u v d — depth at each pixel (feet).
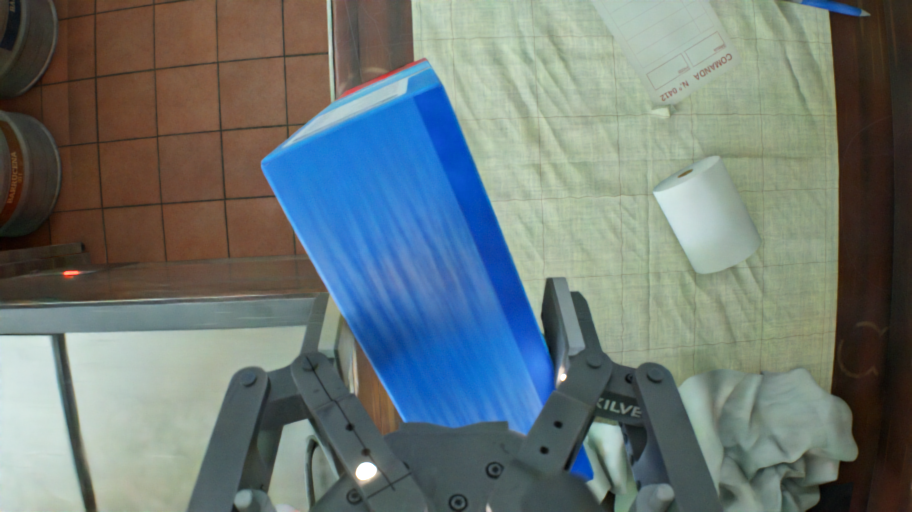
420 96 0.473
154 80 4.777
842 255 1.538
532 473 0.412
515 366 0.593
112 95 4.780
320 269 0.533
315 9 4.749
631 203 1.508
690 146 1.495
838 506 1.621
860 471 1.611
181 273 3.435
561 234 1.513
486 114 1.479
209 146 4.846
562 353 0.563
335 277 0.538
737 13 1.462
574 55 1.467
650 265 1.523
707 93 1.483
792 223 1.522
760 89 1.484
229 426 0.468
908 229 1.469
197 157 4.853
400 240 0.526
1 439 2.273
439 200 0.512
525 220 1.508
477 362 0.588
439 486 0.430
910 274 1.467
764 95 1.486
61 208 4.868
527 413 0.620
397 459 0.427
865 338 1.566
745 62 1.476
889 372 1.560
